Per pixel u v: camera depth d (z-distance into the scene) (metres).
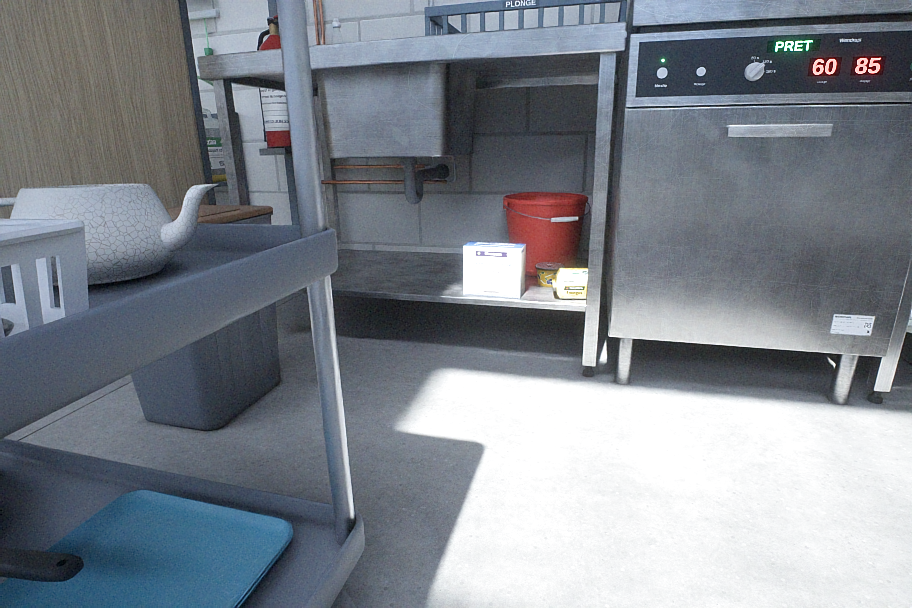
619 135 1.396
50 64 1.385
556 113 1.878
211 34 2.144
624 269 1.242
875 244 1.081
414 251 2.198
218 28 2.125
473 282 1.483
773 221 1.122
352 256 2.056
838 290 1.128
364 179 2.158
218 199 2.383
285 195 2.282
